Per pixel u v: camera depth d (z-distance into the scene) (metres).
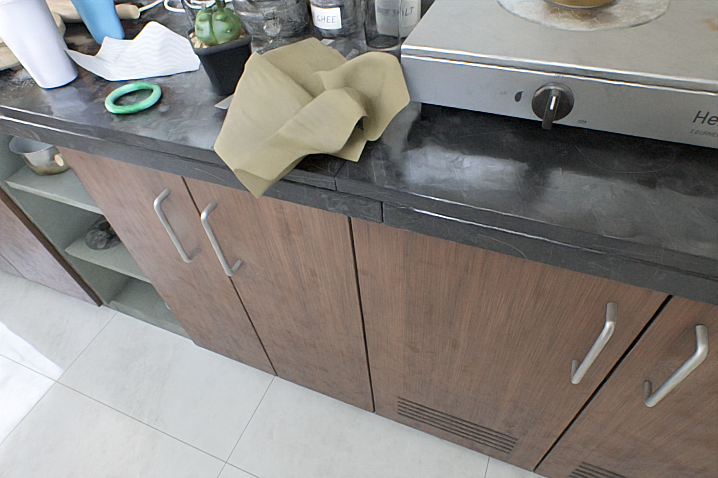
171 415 1.194
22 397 1.259
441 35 0.496
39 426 1.198
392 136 0.541
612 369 0.601
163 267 0.928
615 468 0.797
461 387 0.797
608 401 0.649
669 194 0.443
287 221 0.634
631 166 0.475
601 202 0.442
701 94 0.409
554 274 0.506
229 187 0.589
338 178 0.498
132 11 0.801
